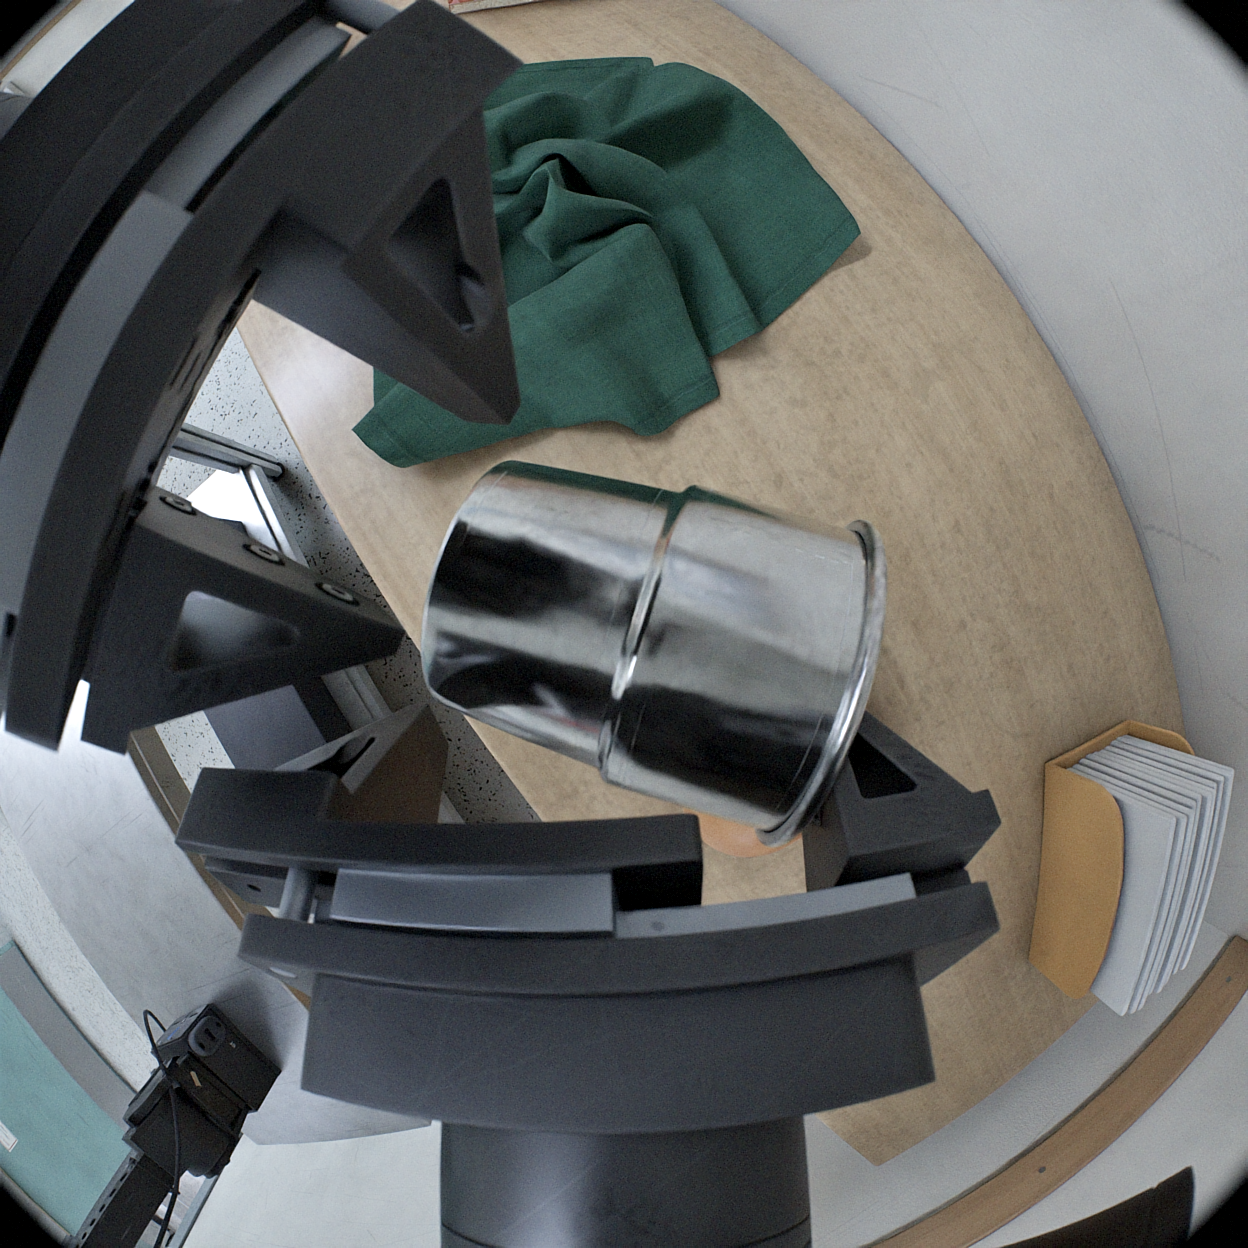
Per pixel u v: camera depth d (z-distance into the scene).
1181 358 0.194
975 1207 0.243
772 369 0.283
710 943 0.062
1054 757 0.307
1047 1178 0.218
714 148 0.267
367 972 0.061
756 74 0.268
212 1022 0.341
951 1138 0.360
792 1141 0.055
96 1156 0.595
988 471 0.292
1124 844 0.232
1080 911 0.261
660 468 0.284
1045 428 0.293
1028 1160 0.257
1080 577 0.300
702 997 0.060
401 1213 0.557
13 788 0.343
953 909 0.060
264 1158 0.778
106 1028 1.058
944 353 0.287
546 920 0.069
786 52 0.267
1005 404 0.291
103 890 0.355
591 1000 0.061
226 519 0.805
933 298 0.284
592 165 0.227
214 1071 0.305
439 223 0.060
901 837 0.093
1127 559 0.302
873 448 0.288
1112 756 0.288
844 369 0.285
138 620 0.058
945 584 0.295
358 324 0.065
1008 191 0.235
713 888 0.300
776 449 0.286
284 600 0.073
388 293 0.055
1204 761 0.219
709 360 0.282
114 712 0.058
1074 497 0.297
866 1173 0.380
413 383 0.086
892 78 0.231
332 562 1.018
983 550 0.295
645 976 0.060
